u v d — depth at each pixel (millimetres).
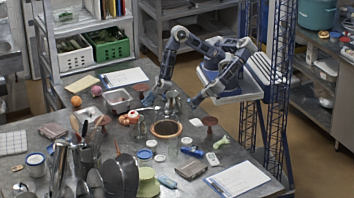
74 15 4515
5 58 4719
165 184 3254
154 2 5909
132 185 2902
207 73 3957
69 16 4371
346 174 4663
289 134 5168
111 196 2932
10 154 3434
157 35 5914
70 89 4173
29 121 3749
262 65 4001
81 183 2919
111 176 2957
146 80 4276
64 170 3002
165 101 3687
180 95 4095
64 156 2966
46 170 3310
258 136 5152
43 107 5624
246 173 3334
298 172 4705
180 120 3825
